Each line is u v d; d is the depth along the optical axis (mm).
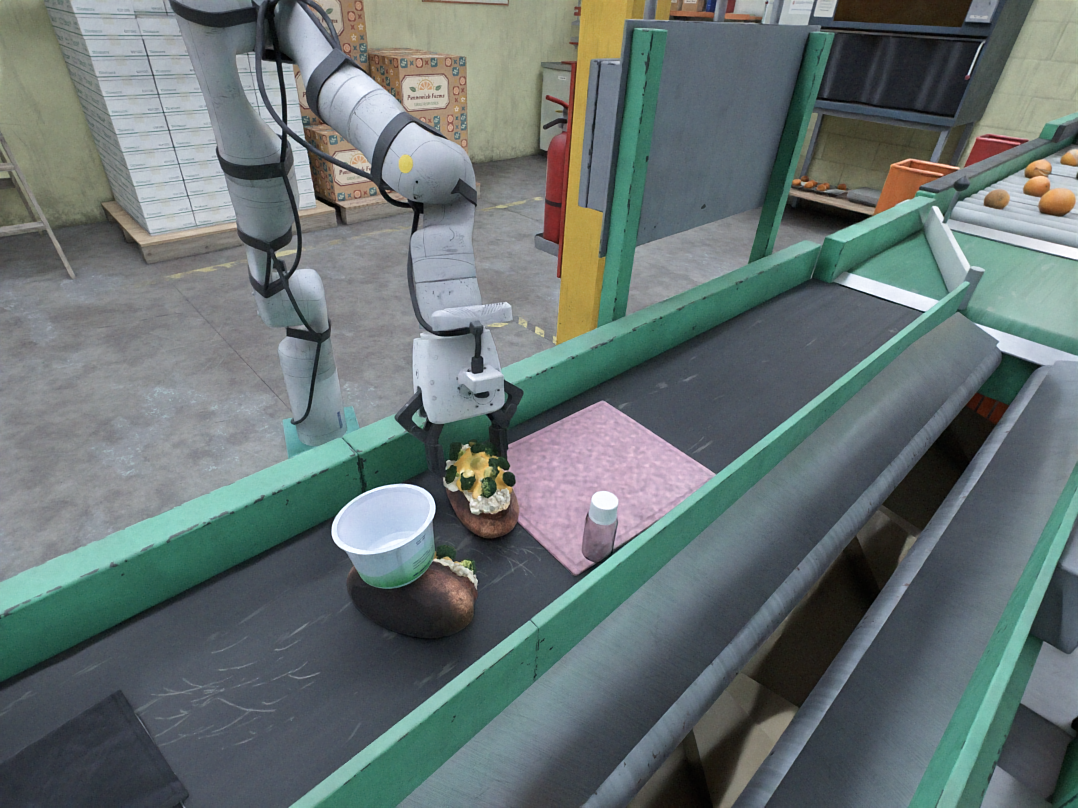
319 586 623
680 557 675
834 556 802
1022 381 1228
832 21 3898
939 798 396
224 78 670
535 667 537
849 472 865
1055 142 2636
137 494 1890
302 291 934
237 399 2350
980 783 524
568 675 567
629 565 583
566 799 529
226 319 2913
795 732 599
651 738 587
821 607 957
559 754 539
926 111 3725
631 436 865
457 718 471
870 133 4495
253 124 721
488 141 5894
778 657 878
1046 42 3623
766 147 1185
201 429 2182
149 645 558
